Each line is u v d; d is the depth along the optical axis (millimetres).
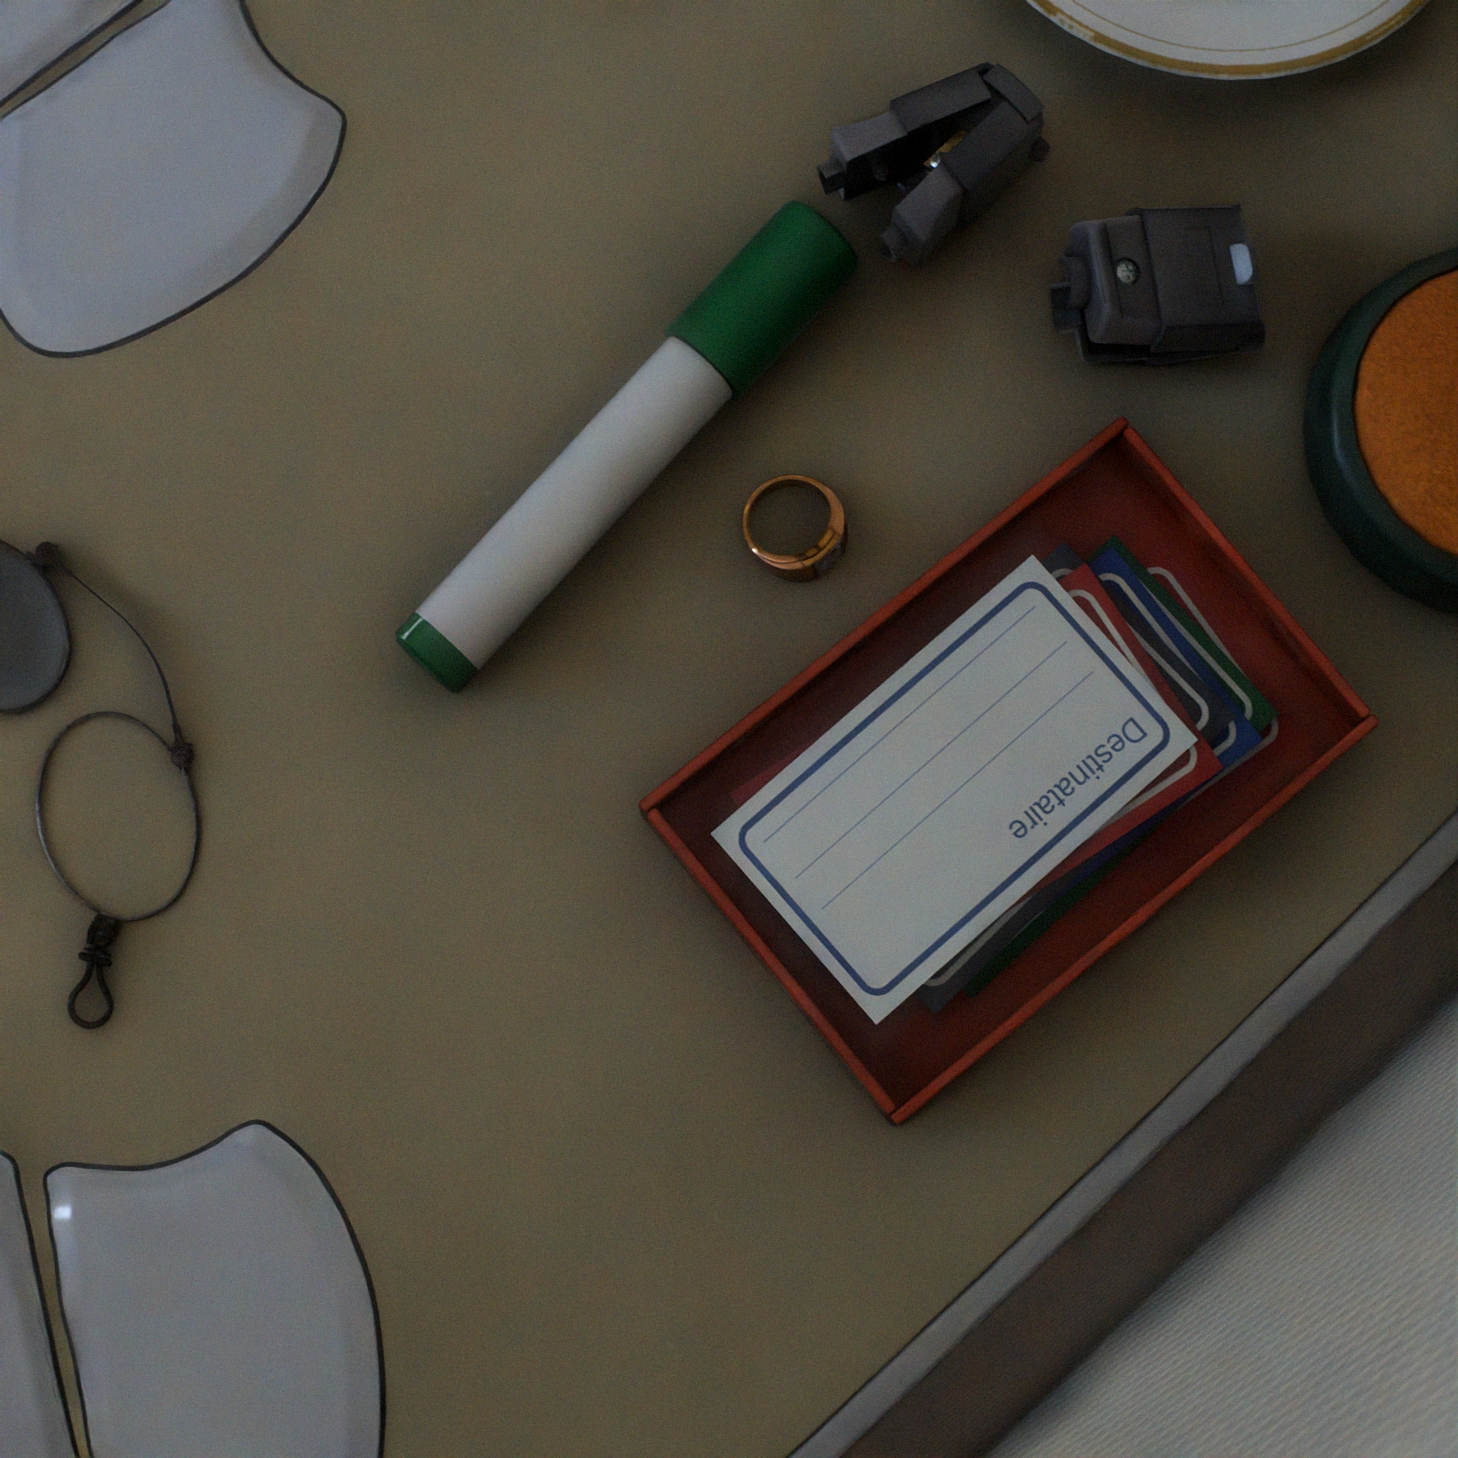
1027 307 623
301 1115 595
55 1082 596
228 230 622
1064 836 588
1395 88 631
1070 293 592
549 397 619
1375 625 612
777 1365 587
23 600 612
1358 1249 471
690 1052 597
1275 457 618
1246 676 606
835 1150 594
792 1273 590
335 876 603
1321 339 622
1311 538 615
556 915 602
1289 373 621
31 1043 597
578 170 628
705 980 599
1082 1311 670
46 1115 595
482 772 606
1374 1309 423
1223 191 627
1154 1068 597
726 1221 591
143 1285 586
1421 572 592
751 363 602
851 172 605
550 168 628
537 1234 591
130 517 615
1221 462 617
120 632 611
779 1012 598
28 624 611
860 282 624
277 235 624
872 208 626
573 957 600
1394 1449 347
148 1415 582
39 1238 591
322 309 623
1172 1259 627
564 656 610
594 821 605
